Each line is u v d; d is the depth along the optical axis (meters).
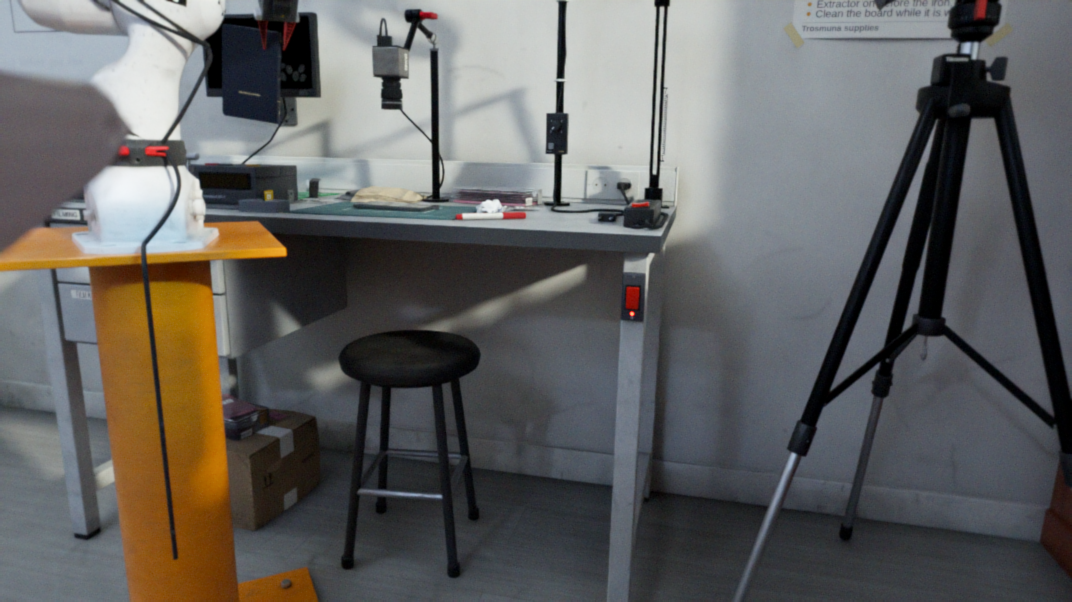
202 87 1.937
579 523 1.693
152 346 0.868
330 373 2.034
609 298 1.786
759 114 1.609
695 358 1.766
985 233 1.550
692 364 1.771
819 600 1.422
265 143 1.927
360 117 1.844
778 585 1.468
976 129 1.512
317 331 2.014
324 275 1.713
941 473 1.682
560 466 1.905
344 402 2.043
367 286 1.945
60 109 0.143
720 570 1.516
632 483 1.232
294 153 1.912
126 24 0.923
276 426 1.738
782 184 1.629
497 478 1.911
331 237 1.733
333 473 1.922
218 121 1.947
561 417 1.888
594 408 1.860
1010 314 1.573
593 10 1.648
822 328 1.677
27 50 2.026
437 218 1.267
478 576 1.479
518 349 1.876
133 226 0.898
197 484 1.058
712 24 1.593
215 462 1.084
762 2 1.559
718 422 1.787
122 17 0.918
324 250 1.705
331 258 1.740
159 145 0.958
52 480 1.855
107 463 1.652
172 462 1.028
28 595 1.392
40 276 1.452
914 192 1.567
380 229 1.223
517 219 1.298
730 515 1.742
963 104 0.980
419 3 1.743
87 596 1.392
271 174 1.450
